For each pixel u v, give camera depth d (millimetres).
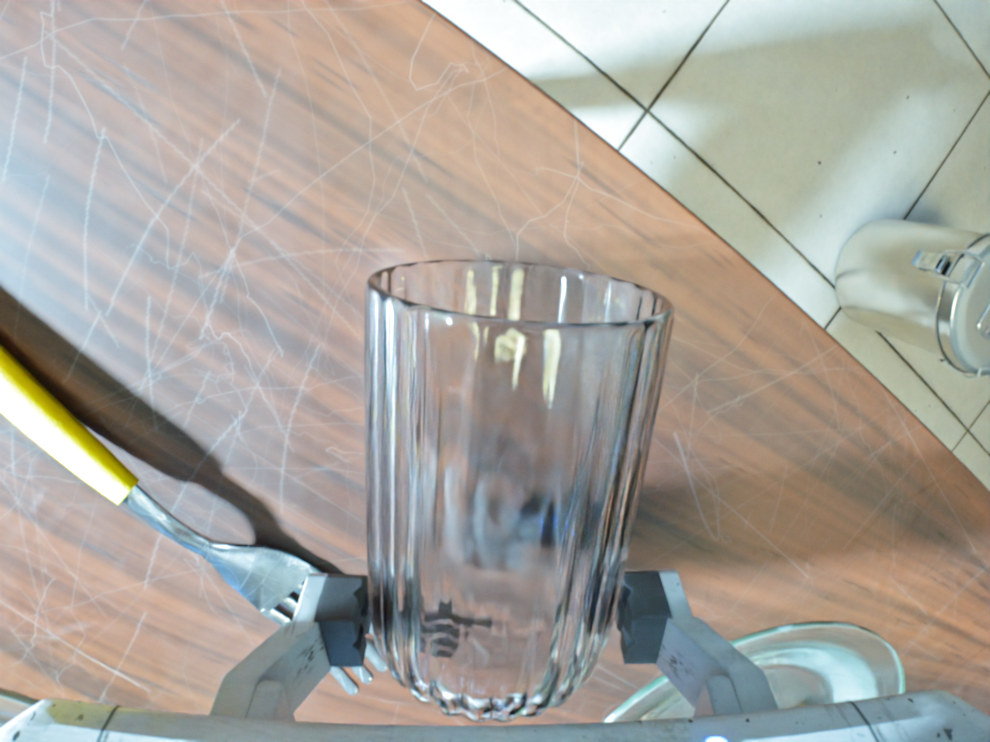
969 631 260
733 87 894
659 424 187
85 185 136
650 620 137
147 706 189
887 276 901
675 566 207
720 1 847
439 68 143
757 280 177
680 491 197
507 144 152
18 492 157
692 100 890
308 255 152
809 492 208
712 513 202
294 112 140
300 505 174
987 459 1267
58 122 130
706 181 936
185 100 135
